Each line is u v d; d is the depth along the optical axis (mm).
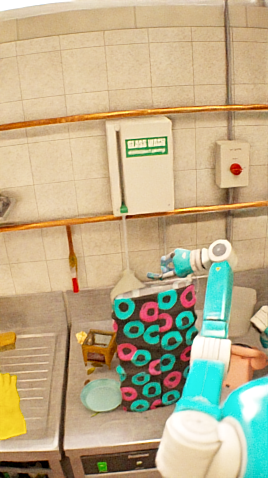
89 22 1160
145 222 1450
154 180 1255
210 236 1493
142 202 1281
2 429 1095
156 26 1180
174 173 1383
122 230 1455
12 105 1243
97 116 1235
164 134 1197
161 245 1492
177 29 1183
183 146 1346
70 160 1336
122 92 1256
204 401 647
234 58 1231
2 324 1572
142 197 1275
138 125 1180
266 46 1218
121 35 1180
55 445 1035
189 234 1483
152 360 1054
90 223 1435
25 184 1356
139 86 1252
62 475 1120
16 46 1166
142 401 1115
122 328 999
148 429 1074
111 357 1346
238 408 570
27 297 1528
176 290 992
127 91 1256
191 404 624
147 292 1025
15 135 1285
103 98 1260
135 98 1268
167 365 1076
